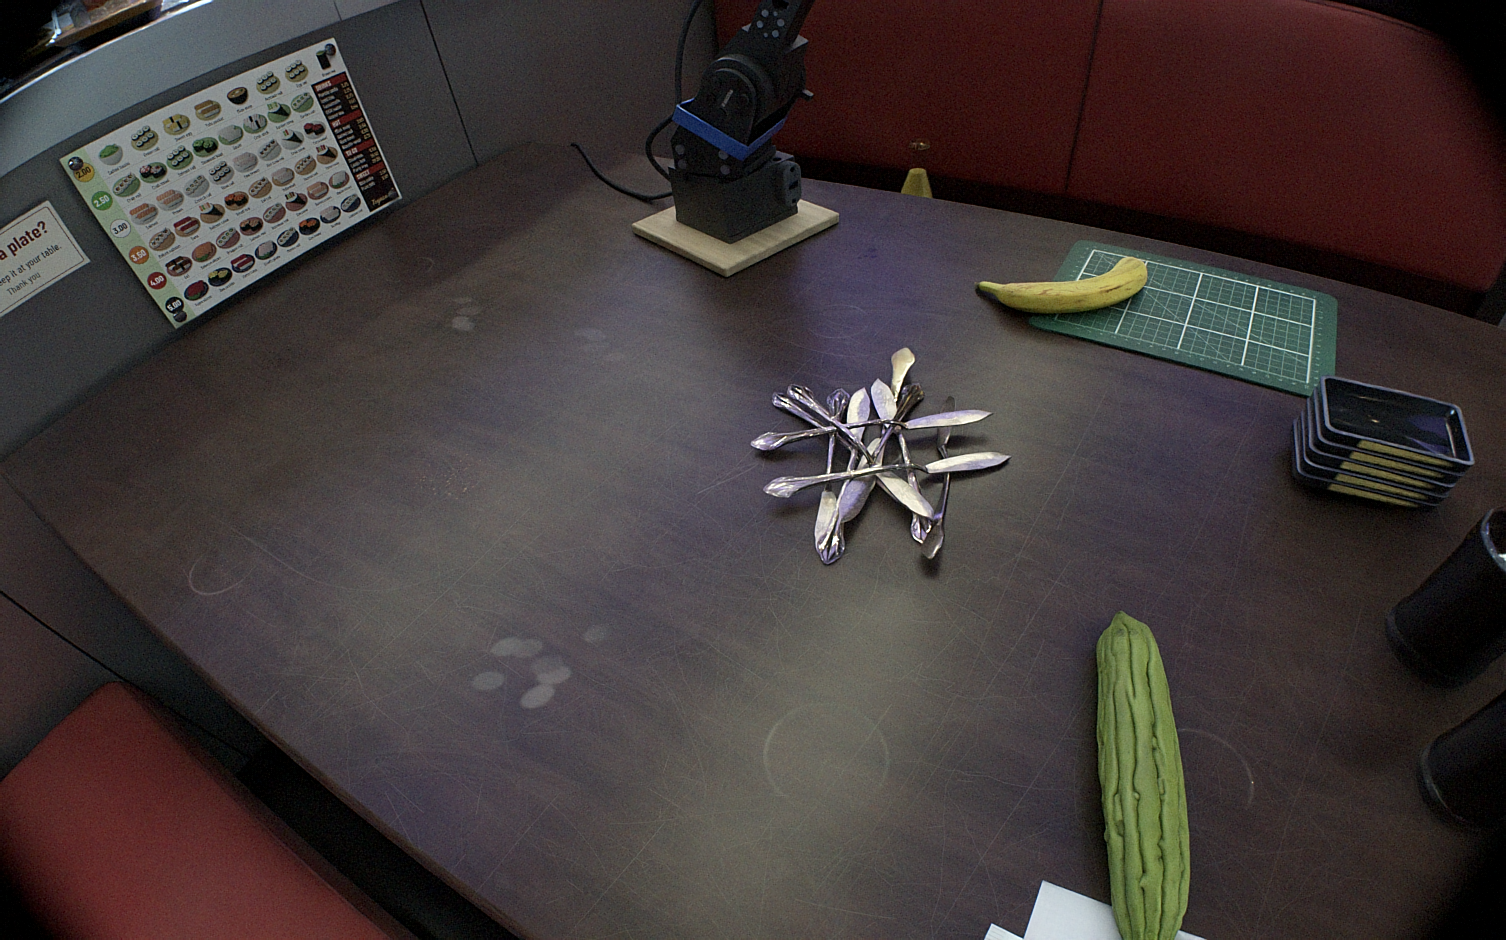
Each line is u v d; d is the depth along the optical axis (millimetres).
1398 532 429
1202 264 663
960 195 1342
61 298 640
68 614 744
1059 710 376
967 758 363
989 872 323
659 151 1328
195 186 700
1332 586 408
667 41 1229
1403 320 582
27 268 592
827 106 1286
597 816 359
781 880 330
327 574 488
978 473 500
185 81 649
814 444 535
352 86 799
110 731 716
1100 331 596
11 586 679
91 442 629
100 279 666
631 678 413
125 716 733
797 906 321
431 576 479
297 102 754
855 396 549
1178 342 578
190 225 711
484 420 590
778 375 597
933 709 384
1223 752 349
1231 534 443
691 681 408
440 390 625
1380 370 538
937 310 642
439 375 641
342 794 377
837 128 1309
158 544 524
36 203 586
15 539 671
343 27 772
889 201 799
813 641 419
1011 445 516
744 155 667
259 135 734
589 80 1120
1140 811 302
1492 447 470
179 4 705
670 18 1211
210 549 515
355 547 504
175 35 620
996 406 547
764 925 317
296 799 1103
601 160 962
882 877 327
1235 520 451
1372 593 401
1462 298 989
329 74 770
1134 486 479
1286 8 829
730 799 360
